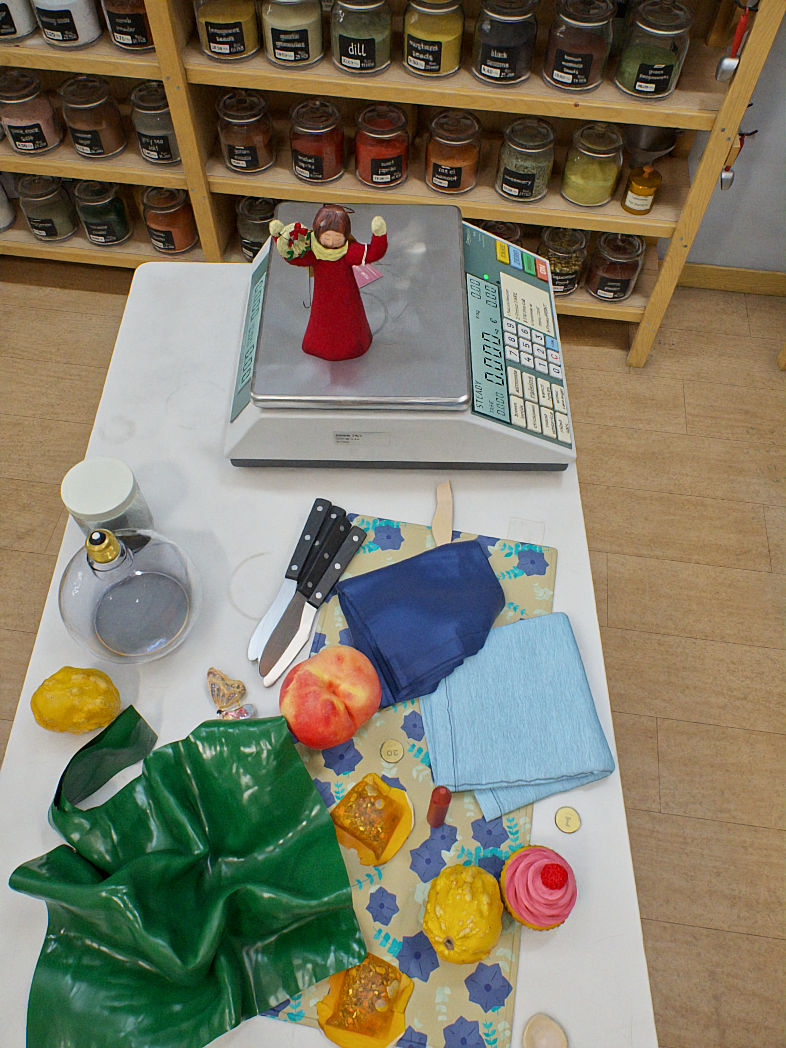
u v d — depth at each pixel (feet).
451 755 2.406
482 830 2.329
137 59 5.393
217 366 3.296
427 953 2.157
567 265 6.497
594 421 6.681
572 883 2.127
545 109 5.264
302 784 2.320
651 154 5.940
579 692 2.460
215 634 2.654
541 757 2.387
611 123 6.281
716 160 5.318
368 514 2.918
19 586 5.765
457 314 2.861
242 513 2.912
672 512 6.204
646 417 6.714
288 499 2.948
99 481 2.610
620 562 5.956
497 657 2.556
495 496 2.970
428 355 2.750
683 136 6.190
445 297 2.907
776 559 5.992
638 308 6.620
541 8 5.649
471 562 2.753
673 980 4.504
